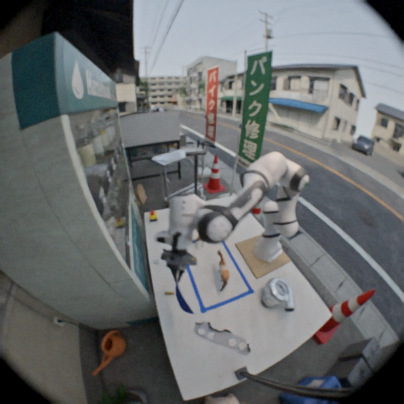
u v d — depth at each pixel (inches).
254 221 50.00
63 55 6.56
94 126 28.65
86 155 18.28
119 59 91.27
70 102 9.60
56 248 14.04
